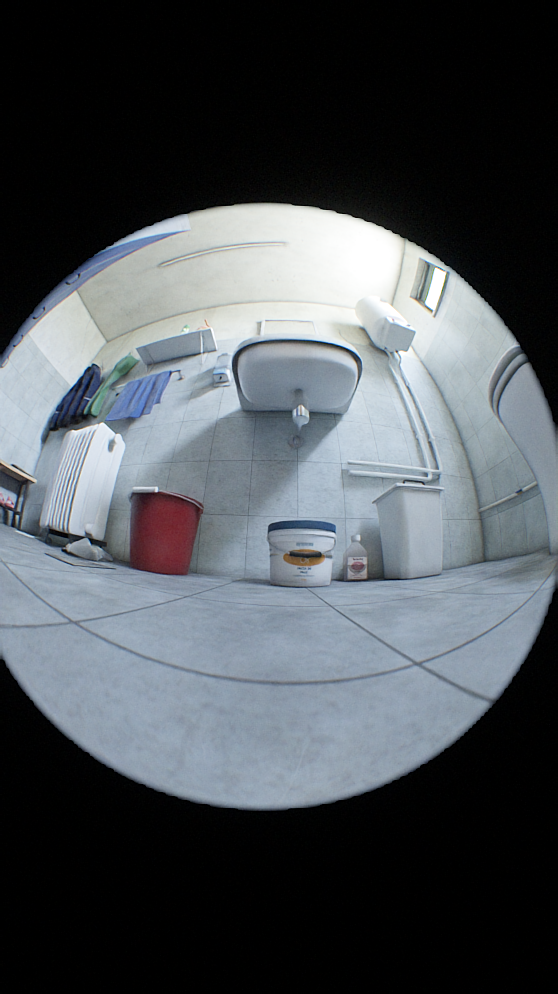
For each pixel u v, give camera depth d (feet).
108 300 3.369
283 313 4.475
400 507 1.956
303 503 2.834
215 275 3.671
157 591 0.889
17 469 2.545
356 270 2.987
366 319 3.264
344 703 0.164
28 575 0.379
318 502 2.824
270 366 2.072
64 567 0.808
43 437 3.836
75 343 3.740
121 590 0.720
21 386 2.176
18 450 2.848
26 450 3.195
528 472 1.209
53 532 2.129
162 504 1.929
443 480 2.771
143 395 3.362
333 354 1.948
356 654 0.314
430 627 0.362
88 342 4.369
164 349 3.738
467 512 2.572
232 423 3.281
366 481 2.860
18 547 0.746
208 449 3.173
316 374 2.113
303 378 2.196
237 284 4.120
